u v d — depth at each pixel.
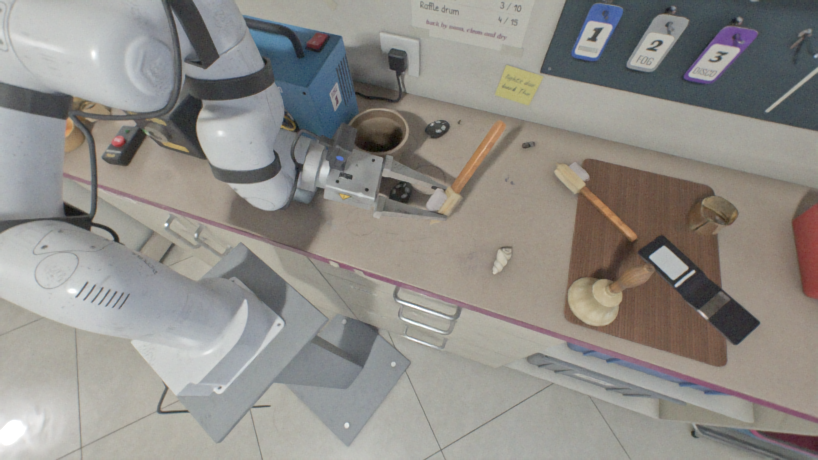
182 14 0.275
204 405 0.486
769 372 0.524
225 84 0.346
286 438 1.269
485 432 1.269
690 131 0.649
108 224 1.319
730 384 0.518
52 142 0.326
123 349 1.418
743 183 0.675
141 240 1.473
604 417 1.285
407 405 1.312
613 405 1.302
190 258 1.594
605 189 0.669
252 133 0.381
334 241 0.632
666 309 0.565
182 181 0.697
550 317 0.565
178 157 0.724
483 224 0.643
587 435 1.260
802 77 0.504
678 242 0.617
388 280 0.608
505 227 0.640
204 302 0.408
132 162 0.720
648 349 0.541
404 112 0.771
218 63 0.330
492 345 0.920
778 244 0.617
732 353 0.537
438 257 0.615
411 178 0.567
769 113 0.563
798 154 0.619
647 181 0.676
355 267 0.611
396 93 0.798
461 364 1.374
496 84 0.699
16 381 1.370
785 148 0.618
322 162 0.501
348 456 1.242
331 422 1.279
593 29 0.511
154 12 0.260
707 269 0.594
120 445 1.267
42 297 0.275
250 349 0.491
